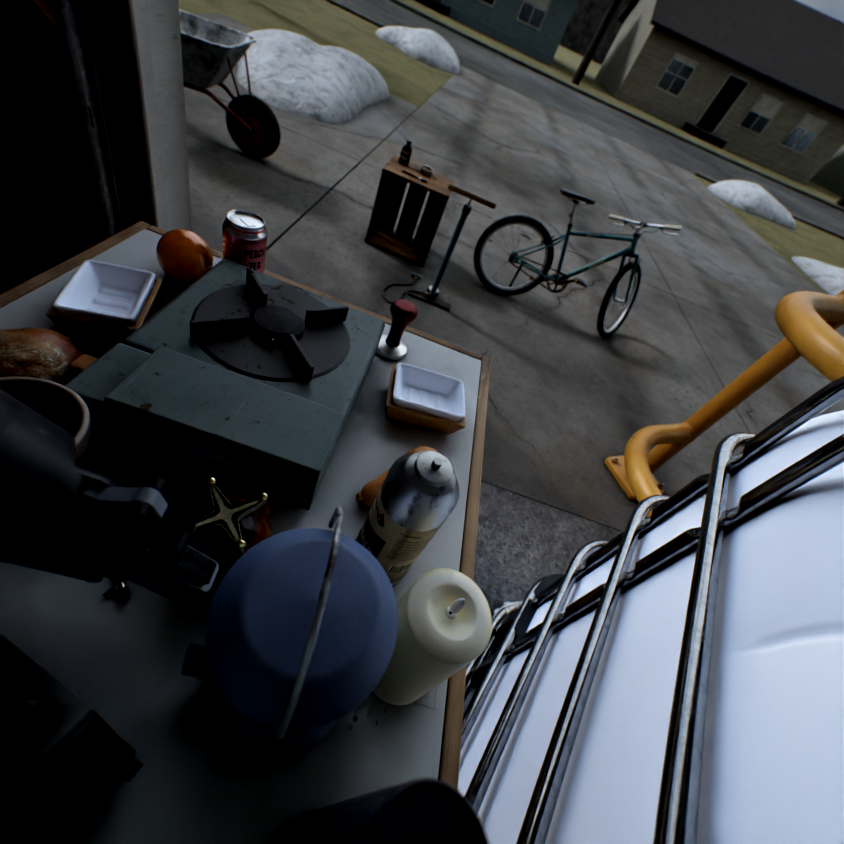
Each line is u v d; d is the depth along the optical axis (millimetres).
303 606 248
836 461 487
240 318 546
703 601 475
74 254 1198
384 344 752
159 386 448
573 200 2598
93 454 475
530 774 604
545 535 1701
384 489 387
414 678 348
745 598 472
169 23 927
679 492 762
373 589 270
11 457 210
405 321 703
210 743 352
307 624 243
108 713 345
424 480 360
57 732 261
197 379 470
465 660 317
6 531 249
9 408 219
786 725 342
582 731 565
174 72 987
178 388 454
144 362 462
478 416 730
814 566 431
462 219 2226
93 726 280
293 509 509
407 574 501
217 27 2903
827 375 1056
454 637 322
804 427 629
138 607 396
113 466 474
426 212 2956
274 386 523
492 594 1457
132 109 929
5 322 551
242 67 4228
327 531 303
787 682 365
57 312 544
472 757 819
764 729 354
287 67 4270
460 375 792
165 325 531
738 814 328
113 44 859
